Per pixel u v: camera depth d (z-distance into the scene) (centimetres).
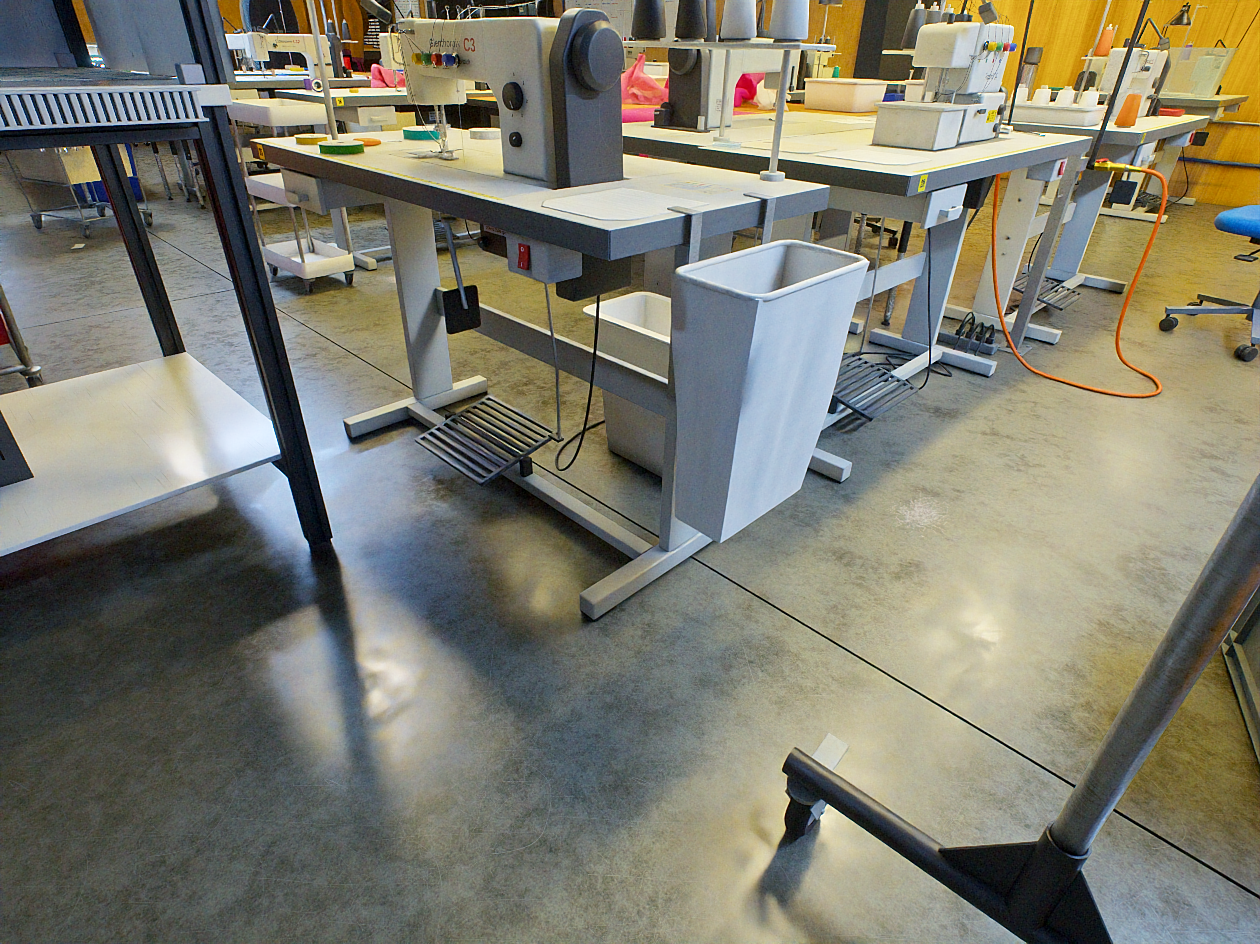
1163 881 93.6
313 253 334.1
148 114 98.5
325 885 91.0
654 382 143.7
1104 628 135.1
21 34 147.1
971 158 155.4
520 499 169.6
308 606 135.9
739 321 90.6
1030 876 70.6
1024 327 257.0
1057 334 265.9
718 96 200.2
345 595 138.8
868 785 105.0
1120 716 59.0
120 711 113.8
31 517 120.0
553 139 114.4
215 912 87.9
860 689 120.9
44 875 91.4
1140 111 276.8
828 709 117.1
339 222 342.0
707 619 135.1
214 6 105.2
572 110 107.6
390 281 323.1
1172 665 53.8
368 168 125.3
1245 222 252.3
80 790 101.8
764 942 86.2
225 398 161.4
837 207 159.3
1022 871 72.2
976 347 260.5
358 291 309.1
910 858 80.9
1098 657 128.5
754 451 106.5
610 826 98.7
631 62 768.8
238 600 137.0
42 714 113.0
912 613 137.7
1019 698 119.9
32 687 117.7
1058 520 166.5
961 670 125.1
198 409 156.3
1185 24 479.1
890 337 259.7
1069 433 205.4
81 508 122.6
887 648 129.4
